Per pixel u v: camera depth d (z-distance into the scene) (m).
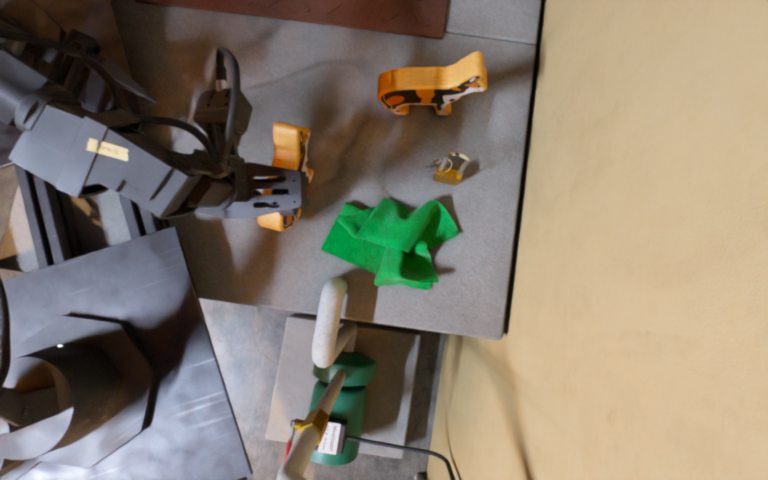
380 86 0.526
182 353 0.499
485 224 0.574
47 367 0.417
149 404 0.489
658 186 0.283
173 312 0.506
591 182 0.387
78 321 0.494
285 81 0.600
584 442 0.325
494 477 0.525
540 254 0.491
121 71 0.495
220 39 0.608
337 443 0.809
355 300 0.557
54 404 0.407
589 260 0.366
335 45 0.609
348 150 0.586
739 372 0.196
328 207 0.575
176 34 0.609
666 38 0.299
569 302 0.393
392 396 0.999
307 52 0.607
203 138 0.320
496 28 0.616
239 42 0.608
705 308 0.224
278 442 1.055
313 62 0.605
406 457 1.054
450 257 0.567
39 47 0.544
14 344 0.498
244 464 0.483
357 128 0.591
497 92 0.602
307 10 0.608
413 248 0.544
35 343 0.490
